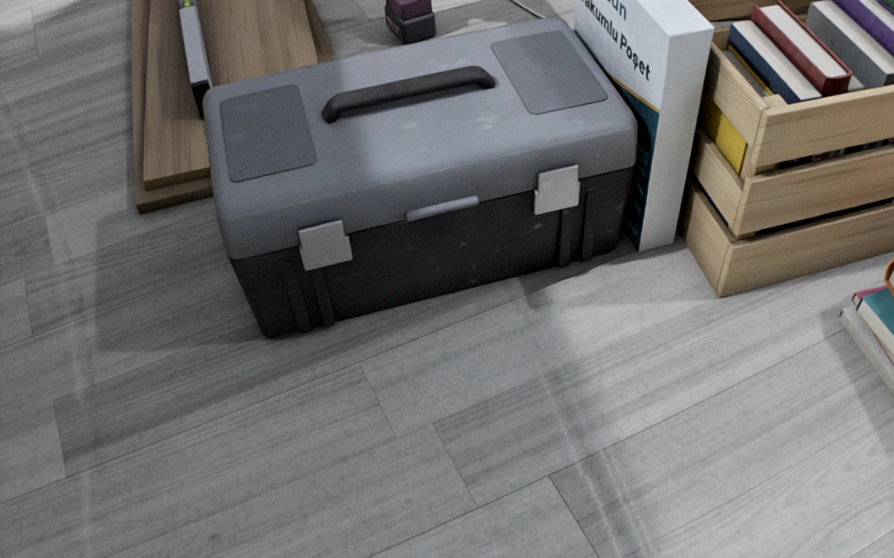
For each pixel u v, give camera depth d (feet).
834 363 2.606
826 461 2.378
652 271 2.905
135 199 3.293
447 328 2.785
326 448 2.505
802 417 2.483
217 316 2.867
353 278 2.677
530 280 2.906
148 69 3.724
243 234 2.409
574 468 2.419
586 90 2.627
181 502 2.401
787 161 2.557
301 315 2.707
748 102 2.317
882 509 2.261
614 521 2.302
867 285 2.812
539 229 2.757
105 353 2.782
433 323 2.802
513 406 2.572
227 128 2.591
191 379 2.695
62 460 2.508
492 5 4.114
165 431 2.567
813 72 2.422
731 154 2.565
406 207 2.512
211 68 3.692
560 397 2.584
